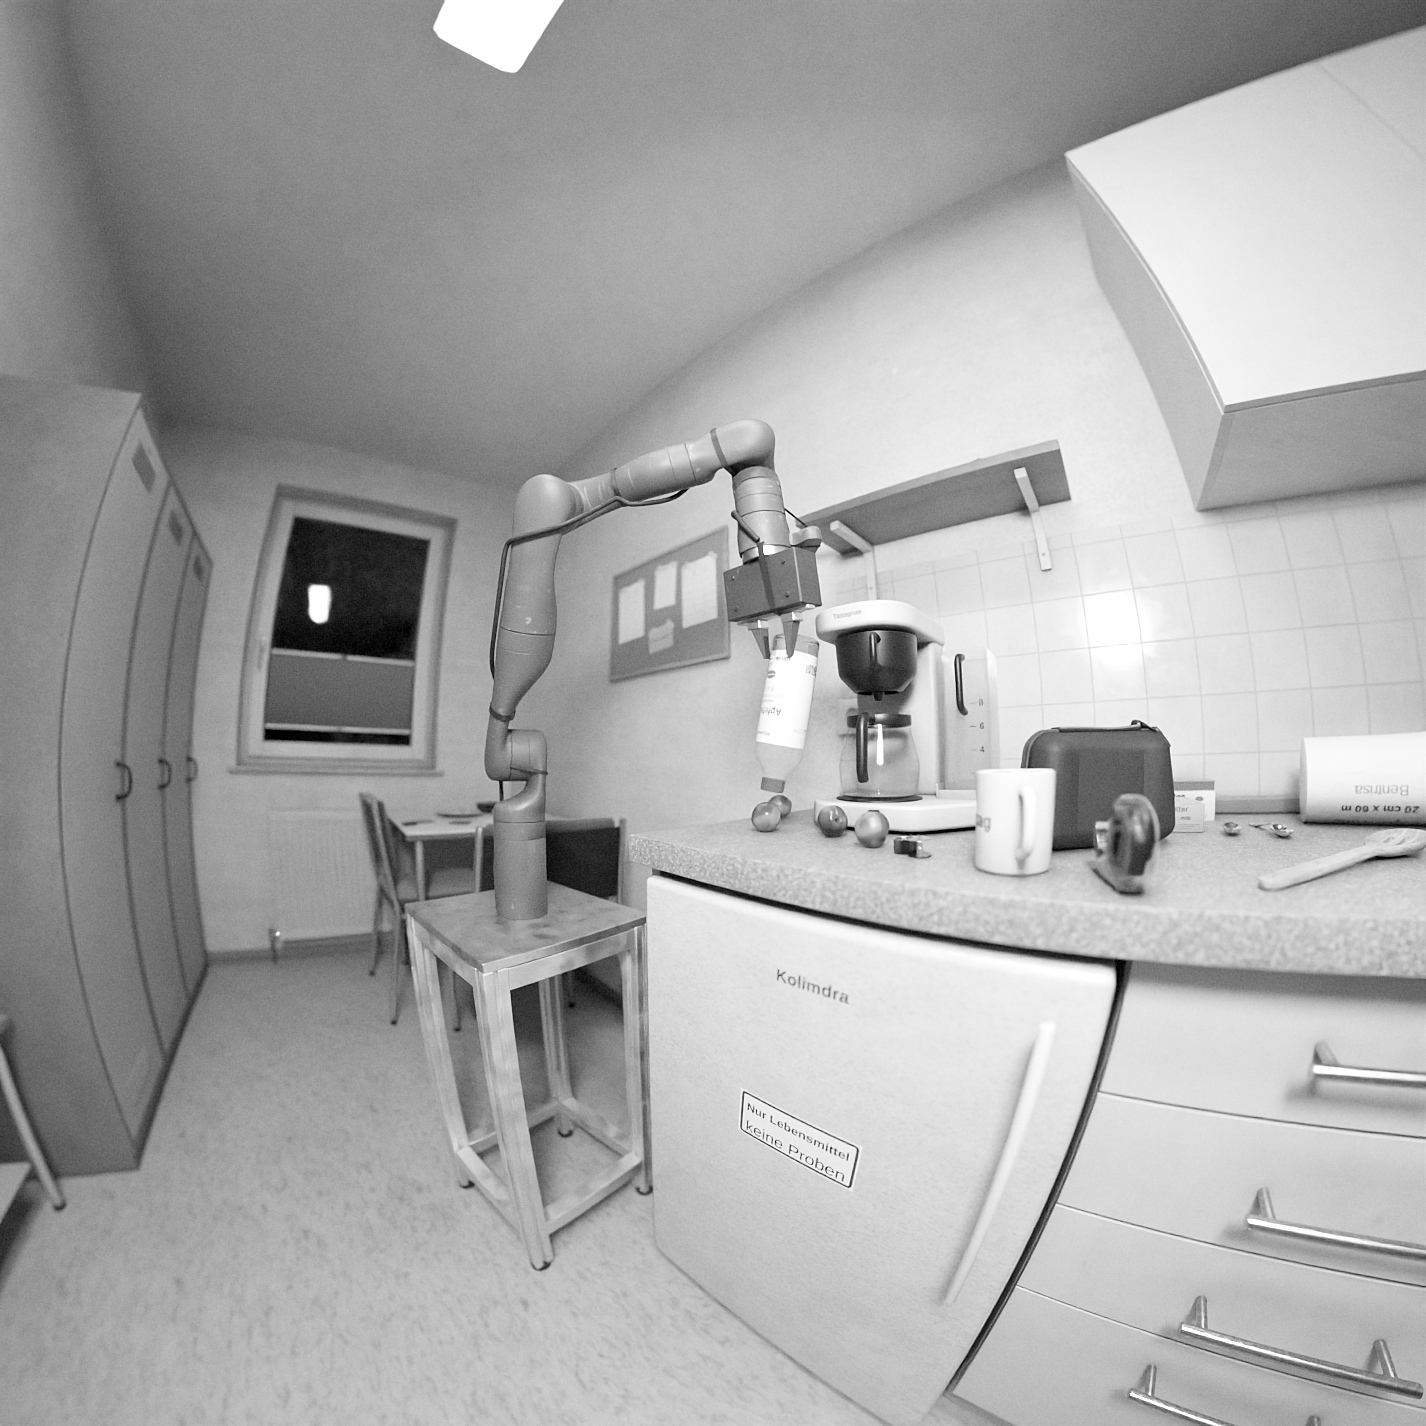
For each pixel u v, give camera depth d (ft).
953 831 2.003
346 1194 1.935
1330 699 1.143
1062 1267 0.661
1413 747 0.618
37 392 1.123
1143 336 1.477
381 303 3.524
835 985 1.345
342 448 6.046
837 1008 1.328
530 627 2.251
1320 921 0.430
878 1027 1.215
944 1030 1.064
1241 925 0.565
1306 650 1.240
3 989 1.018
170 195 1.364
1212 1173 0.486
